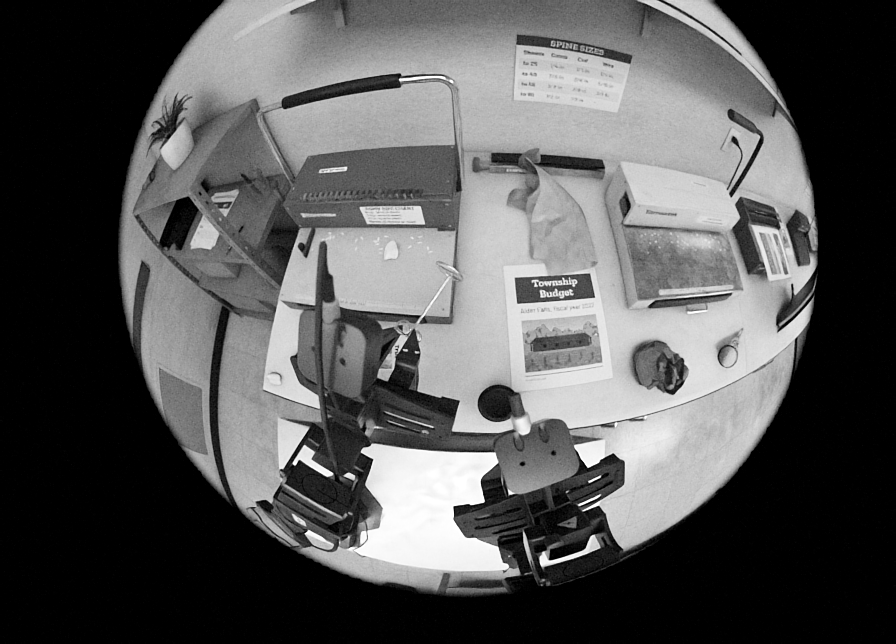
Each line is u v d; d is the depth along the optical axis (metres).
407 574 0.644
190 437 0.669
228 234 0.628
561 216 0.733
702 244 0.615
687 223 0.615
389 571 0.643
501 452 0.146
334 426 0.174
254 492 0.836
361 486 0.144
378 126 0.804
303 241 0.654
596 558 0.065
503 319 0.615
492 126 0.800
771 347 0.466
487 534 0.155
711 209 0.570
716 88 0.508
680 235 0.631
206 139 0.563
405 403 0.199
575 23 0.493
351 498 0.136
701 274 0.570
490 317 0.618
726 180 0.817
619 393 0.511
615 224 0.695
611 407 0.497
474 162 0.821
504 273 0.668
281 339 0.589
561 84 0.654
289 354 0.571
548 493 0.131
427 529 0.463
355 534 0.419
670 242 0.621
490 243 0.711
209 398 1.096
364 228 0.665
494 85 0.682
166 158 0.448
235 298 1.295
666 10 0.232
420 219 0.623
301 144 0.844
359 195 0.583
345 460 0.156
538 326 0.601
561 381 0.537
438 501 0.519
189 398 0.876
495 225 0.737
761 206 0.629
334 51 0.570
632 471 1.008
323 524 0.109
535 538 0.105
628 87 0.621
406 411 0.208
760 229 0.605
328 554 0.641
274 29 0.454
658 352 0.521
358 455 0.166
